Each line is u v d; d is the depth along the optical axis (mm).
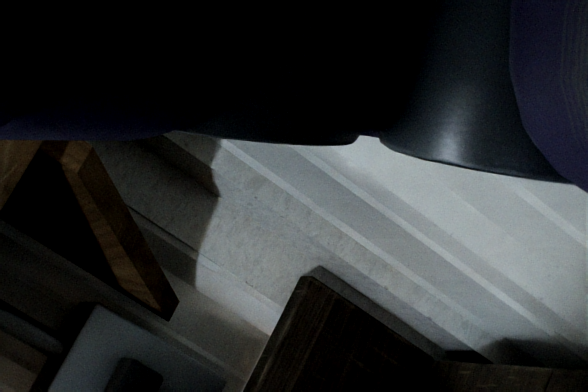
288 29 68
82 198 681
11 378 849
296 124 70
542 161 68
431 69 71
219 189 904
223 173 872
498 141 68
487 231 781
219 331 937
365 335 954
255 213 916
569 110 63
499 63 68
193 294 928
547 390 851
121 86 59
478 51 69
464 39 69
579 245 738
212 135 68
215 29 61
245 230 929
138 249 773
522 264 797
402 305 955
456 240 782
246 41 63
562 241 744
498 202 745
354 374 946
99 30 56
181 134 858
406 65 73
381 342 961
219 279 922
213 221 916
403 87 73
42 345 819
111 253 774
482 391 913
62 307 875
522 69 64
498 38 68
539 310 830
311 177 857
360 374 949
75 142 640
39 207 751
